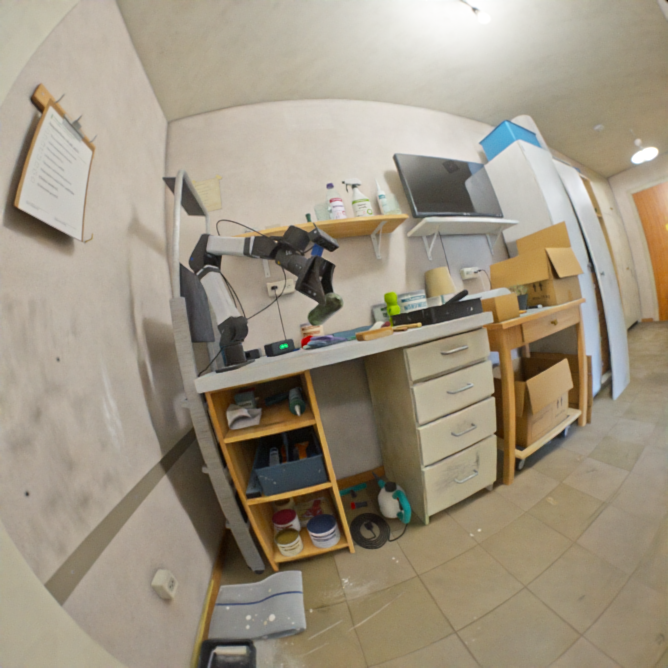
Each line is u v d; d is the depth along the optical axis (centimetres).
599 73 51.9
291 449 98.4
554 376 92.3
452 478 81.4
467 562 57.3
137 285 77.0
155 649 22.1
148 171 86.8
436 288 117.3
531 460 95.3
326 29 69.5
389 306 109.6
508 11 40.4
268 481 72.2
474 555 59.0
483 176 129.6
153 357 81.7
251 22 58.0
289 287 116.6
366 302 127.3
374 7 55.9
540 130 144.2
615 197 202.1
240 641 37.4
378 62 94.9
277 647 38.6
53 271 35.7
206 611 47.4
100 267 54.7
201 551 66.8
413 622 41.7
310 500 108.9
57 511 23.3
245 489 74.2
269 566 74.4
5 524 11.8
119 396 56.0
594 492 55.9
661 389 77.9
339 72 101.8
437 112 139.2
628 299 198.1
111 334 57.8
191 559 58.6
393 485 96.0
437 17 57.9
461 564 57.5
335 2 52.8
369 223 111.7
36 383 28.3
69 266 41.3
